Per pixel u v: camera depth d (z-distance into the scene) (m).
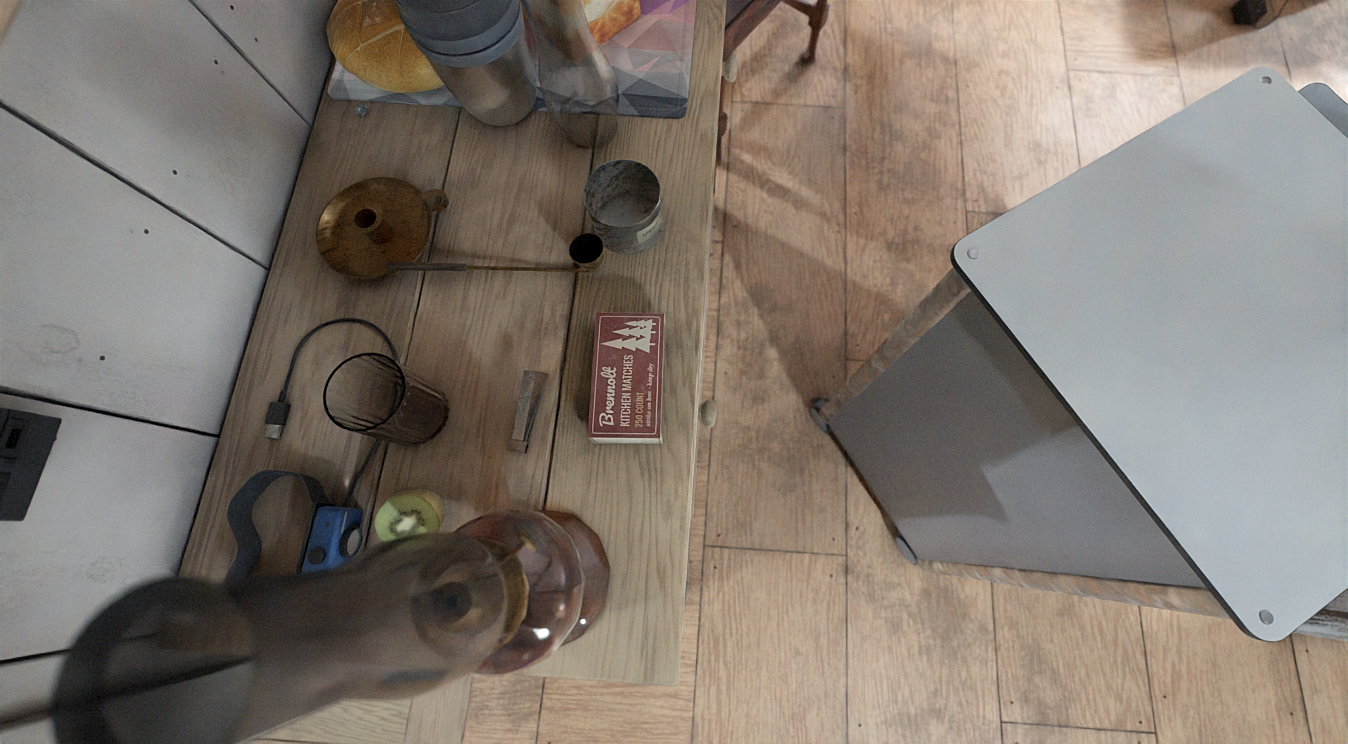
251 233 0.599
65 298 0.433
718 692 1.266
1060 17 1.788
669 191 0.644
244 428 0.569
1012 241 0.601
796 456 1.409
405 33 0.632
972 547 0.969
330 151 0.658
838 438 1.325
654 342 0.557
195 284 0.540
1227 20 1.786
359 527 0.529
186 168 0.523
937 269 1.549
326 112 0.673
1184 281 0.589
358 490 0.553
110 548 0.478
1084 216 0.609
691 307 0.606
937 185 1.621
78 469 0.450
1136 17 1.789
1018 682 1.273
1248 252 0.598
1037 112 1.690
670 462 0.561
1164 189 0.618
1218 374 0.561
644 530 0.543
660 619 0.522
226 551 0.537
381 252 0.621
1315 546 0.517
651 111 0.670
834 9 1.795
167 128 0.502
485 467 0.559
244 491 0.532
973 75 1.726
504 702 1.259
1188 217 0.609
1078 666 1.282
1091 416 0.549
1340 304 0.582
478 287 0.612
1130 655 1.288
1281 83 0.657
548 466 0.563
